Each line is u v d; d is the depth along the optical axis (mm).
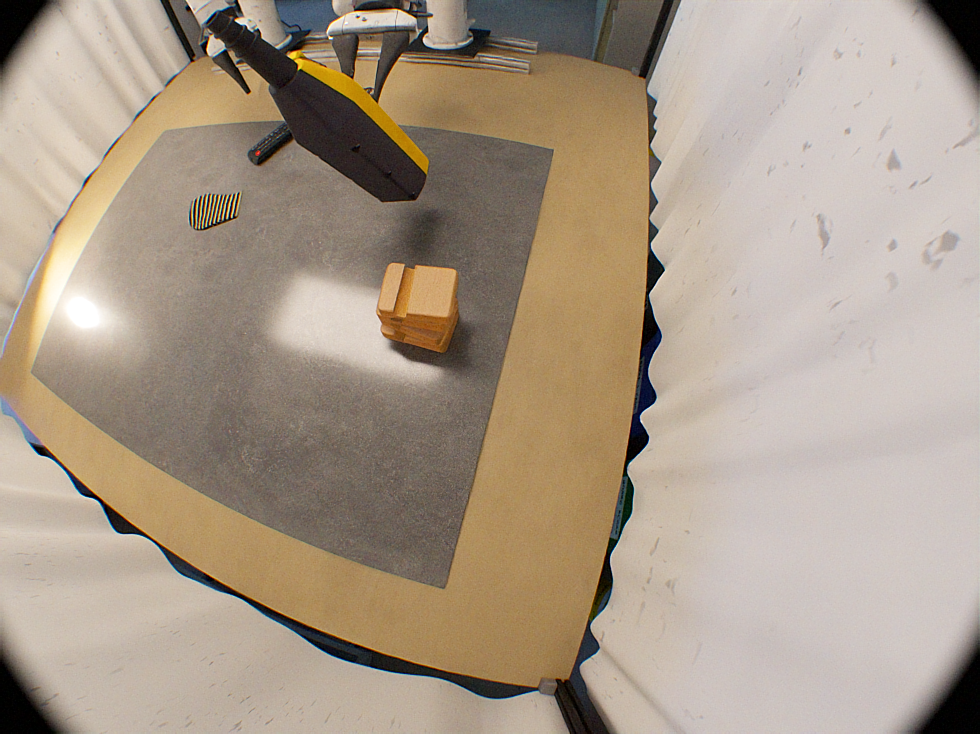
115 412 467
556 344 530
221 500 441
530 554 443
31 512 254
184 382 491
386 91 711
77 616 171
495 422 494
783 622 146
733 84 323
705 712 165
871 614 93
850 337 168
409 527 446
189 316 526
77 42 384
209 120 703
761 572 189
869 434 133
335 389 498
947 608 53
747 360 278
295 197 603
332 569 426
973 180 69
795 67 215
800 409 204
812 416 185
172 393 485
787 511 192
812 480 176
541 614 417
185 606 313
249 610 385
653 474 404
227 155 648
